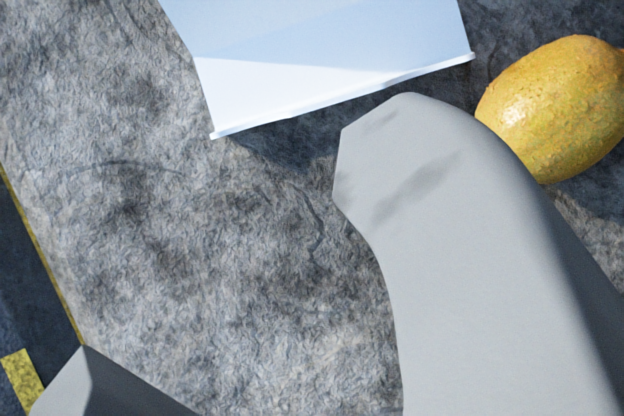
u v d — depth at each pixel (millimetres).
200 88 282
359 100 275
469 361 64
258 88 277
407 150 98
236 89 278
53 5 286
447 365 65
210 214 288
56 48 288
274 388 292
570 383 56
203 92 282
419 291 73
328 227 282
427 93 271
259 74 276
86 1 284
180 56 282
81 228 295
